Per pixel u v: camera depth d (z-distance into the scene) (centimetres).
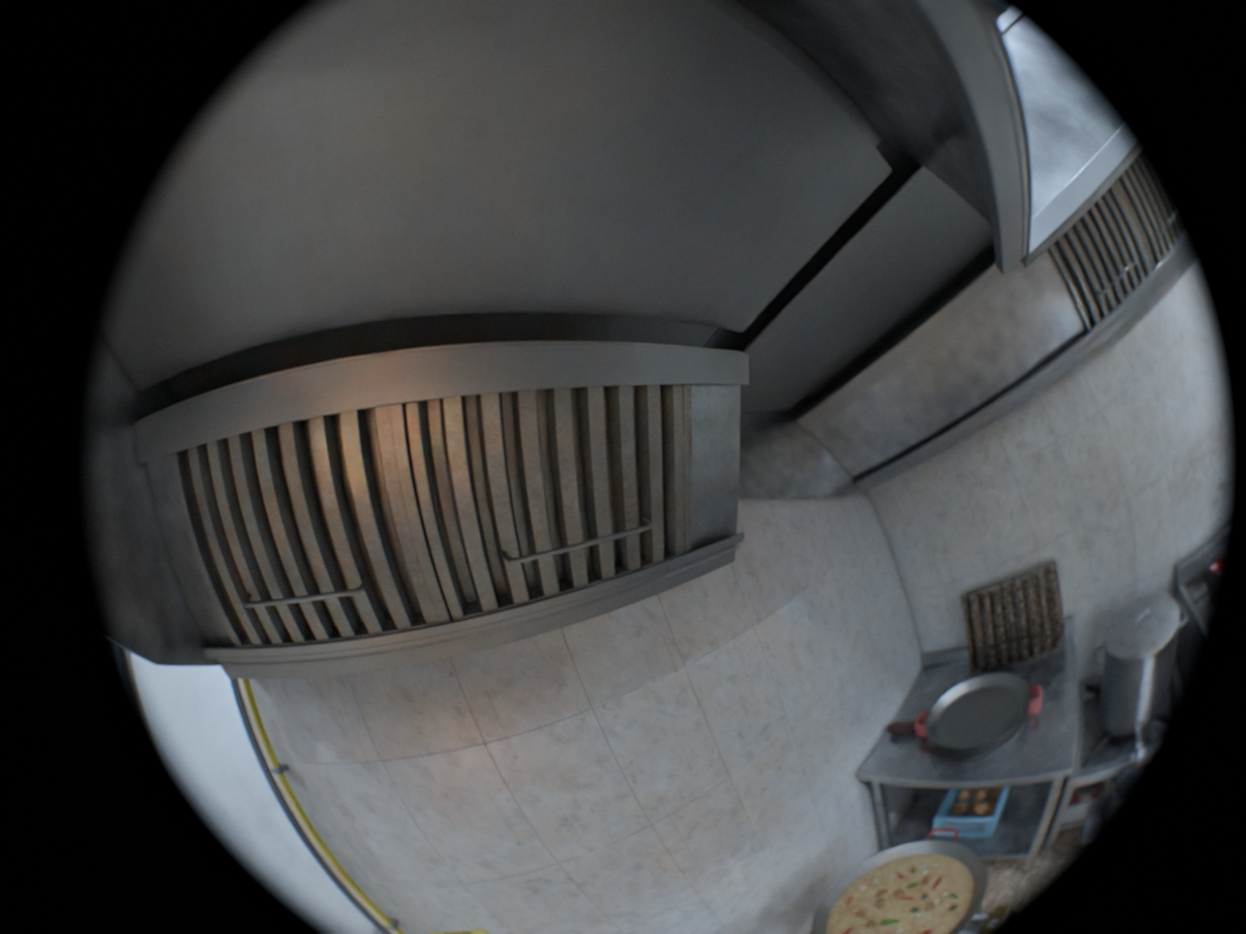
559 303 46.3
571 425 50.8
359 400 31.8
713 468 71.8
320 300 24.3
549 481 54.2
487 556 47.3
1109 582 34.5
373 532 35.6
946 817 40.8
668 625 74.8
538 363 45.4
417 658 41.8
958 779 38.3
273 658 23.8
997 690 57.7
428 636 40.7
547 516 51.6
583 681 60.5
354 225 19.7
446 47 7.9
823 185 35.7
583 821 42.7
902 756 66.0
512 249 34.2
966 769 39.6
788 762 67.4
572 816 42.6
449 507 45.3
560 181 27.9
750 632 83.3
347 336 36.5
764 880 41.3
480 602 46.4
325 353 36.1
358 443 33.1
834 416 125.0
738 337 83.2
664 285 50.3
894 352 92.7
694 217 38.6
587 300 47.9
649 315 56.2
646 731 59.9
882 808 61.0
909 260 56.8
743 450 110.4
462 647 46.6
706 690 70.4
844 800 65.0
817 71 19.5
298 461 27.8
